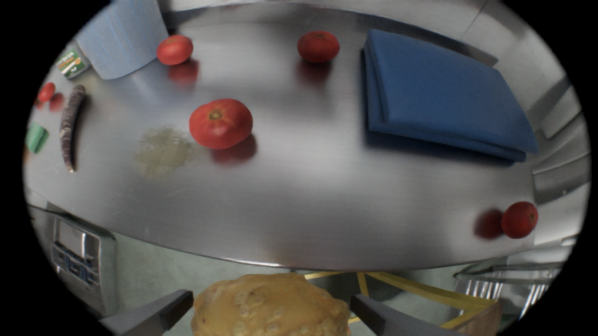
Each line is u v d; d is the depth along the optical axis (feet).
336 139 0.847
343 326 0.224
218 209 0.703
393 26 1.097
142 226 0.642
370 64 0.944
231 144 0.707
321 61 0.958
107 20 0.474
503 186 0.843
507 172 0.880
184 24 1.121
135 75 0.925
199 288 2.801
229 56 1.005
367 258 0.678
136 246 2.923
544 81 1.060
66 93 0.859
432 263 0.680
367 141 0.856
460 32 1.008
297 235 0.694
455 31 1.016
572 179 0.912
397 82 0.753
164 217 0.668
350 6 1.019
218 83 0.918
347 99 0.935
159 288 2.674
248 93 0.904
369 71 0.935
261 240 0.676
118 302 2.318
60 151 0.698
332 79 0.980
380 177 0.800
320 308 0.217
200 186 0.727
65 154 0.649
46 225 1.936
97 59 0.691
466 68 0.898
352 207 0.747
